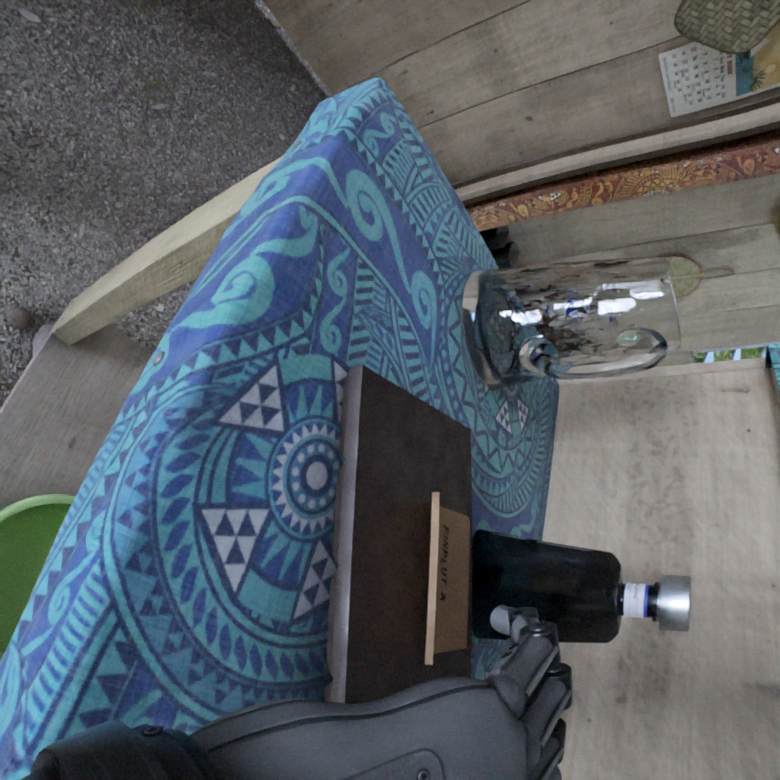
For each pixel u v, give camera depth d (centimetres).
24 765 12.1
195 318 22.2
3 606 63.1
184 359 20.9
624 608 30.1
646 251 179.8
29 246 77.6
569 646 46.3
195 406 19.4
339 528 23.5
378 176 32.3
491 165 168.3
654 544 47.3
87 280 88.1
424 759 8.5
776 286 168.6
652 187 133.8
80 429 78.9
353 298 28.8
